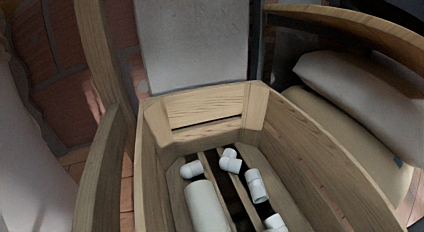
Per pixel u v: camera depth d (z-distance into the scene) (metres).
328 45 0.387
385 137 0.135
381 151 0.146
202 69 0.267
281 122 0.230
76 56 0.228
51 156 0.168
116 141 0.189
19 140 0.092
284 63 0.400
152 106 0.214
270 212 0.218
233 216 0.220
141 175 0.123
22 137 0.099
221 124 0.300
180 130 0.288
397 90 0.107
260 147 0.316
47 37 0.170
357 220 0.101
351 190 0.114
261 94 0.252
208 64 0.264
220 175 0.283
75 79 0.256
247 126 0.309
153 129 0.230
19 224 0.063
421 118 0.067
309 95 0.301
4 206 0.051
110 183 0.141
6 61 0.071
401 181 0.101
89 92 0.288
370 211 0.085
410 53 0.055
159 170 0.226
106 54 0.178
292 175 0.225
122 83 0.239
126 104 0.248
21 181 0.083
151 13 0.180
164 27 0.201
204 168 0.298
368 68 0.169
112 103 0.229
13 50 0.130
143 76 0.313
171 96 0.233
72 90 0.267
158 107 0.226
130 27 0.237
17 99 0.099
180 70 0.257
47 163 0.144
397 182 0.106
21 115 0.104
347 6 0.210
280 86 0.453
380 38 0.093
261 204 0.231
